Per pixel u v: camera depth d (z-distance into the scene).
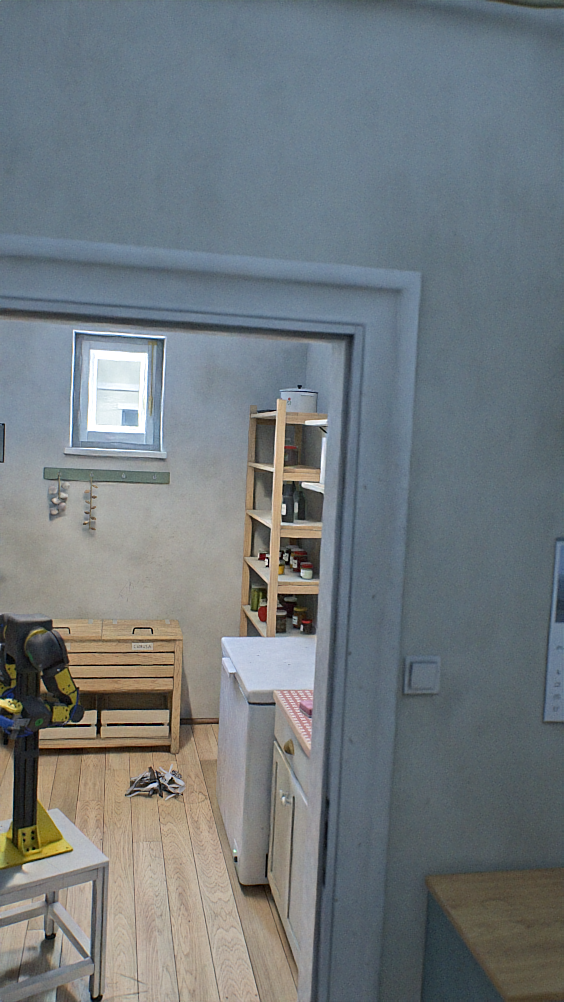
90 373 5.288
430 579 1.855
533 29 1.801
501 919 1.722
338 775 1.818
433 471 1.837
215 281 1.695
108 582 5.278
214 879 3.551
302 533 4.480
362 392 1.770
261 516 4.935
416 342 1.781
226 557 5.413
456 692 1.889
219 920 3.251
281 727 3.239
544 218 1.840
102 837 3.870
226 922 3.240
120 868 3.603
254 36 1.689
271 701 3.398
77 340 5.279
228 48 1.681
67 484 5.113
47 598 5.213
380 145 1.756
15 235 1.611
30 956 2.973
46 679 2.611
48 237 1.642
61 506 5.108
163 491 5.300
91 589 5.261
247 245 1.719
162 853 3.749
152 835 3.912
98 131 1.645
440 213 1.793
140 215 1.673
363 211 1.760
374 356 1.774
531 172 1.826
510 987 1.505
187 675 5.424
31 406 5.104
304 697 3.282
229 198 1.704
